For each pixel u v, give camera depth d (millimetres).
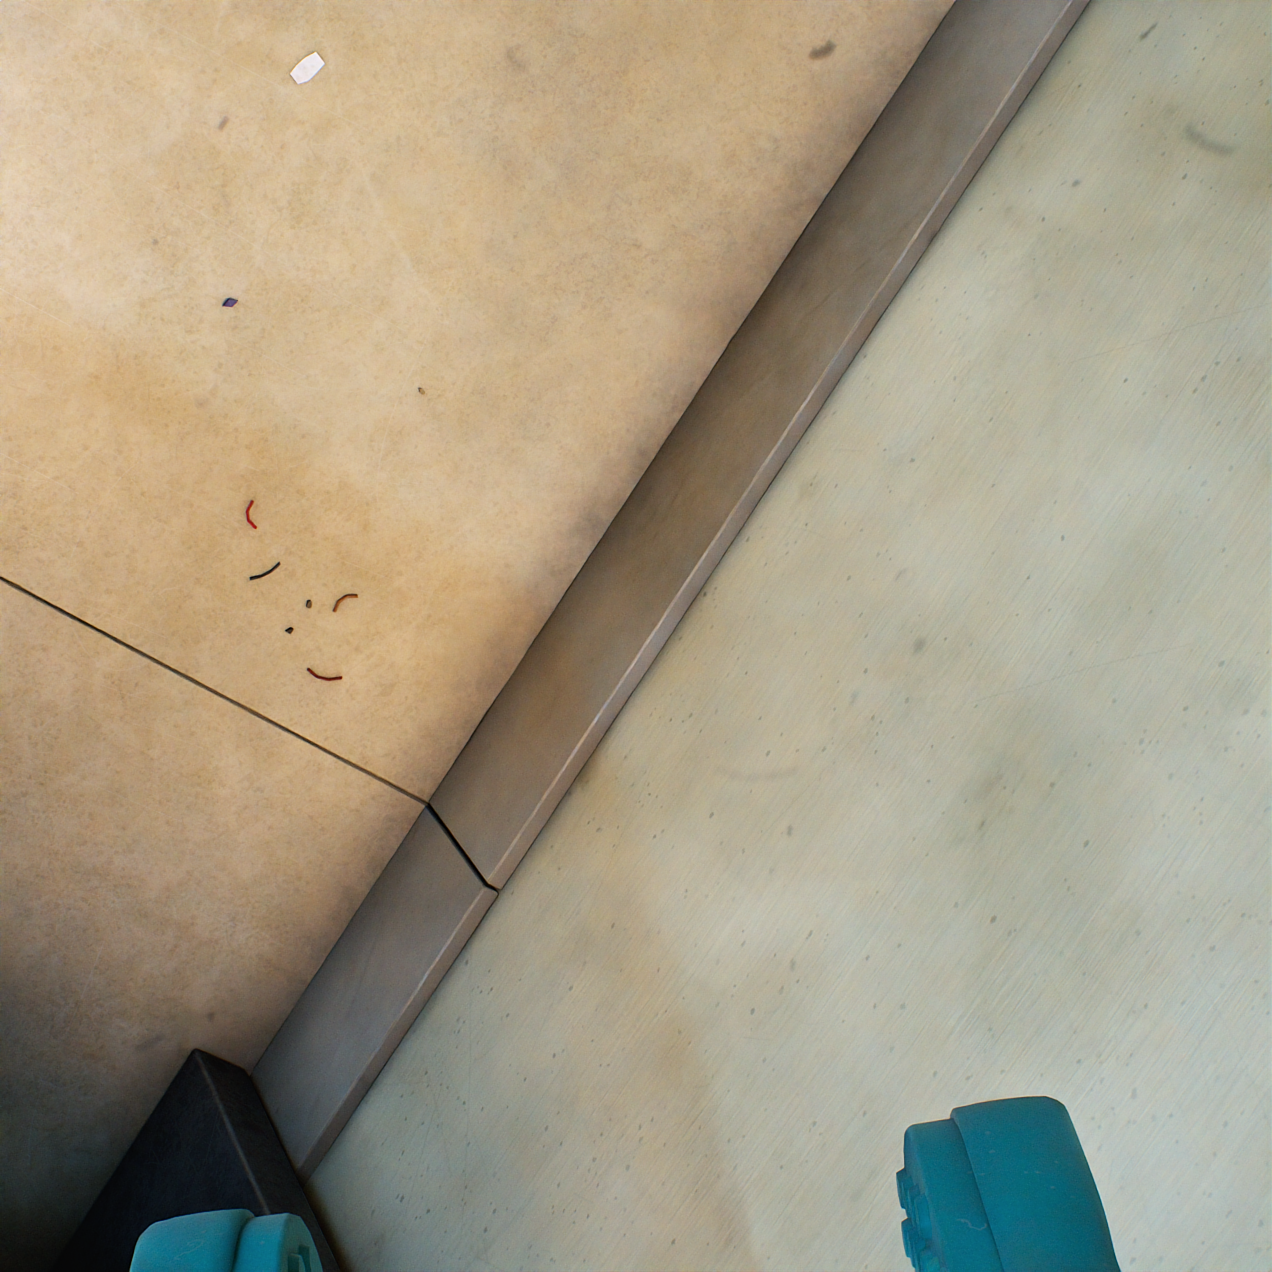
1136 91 1114
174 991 1293
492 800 1257
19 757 1215
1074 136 1137
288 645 1249
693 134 1234
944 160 1198
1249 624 901
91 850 1247
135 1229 1265
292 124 1156
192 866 1271
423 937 1248
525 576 1285
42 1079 1281
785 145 1255
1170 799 892
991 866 952
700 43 1218
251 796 1270
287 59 1144
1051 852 929
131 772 1240
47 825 1233
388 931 1279
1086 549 995
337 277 1191
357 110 1165
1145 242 1057
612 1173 1051
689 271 1260
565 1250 1051
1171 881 872
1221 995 829
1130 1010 859
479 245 1212
